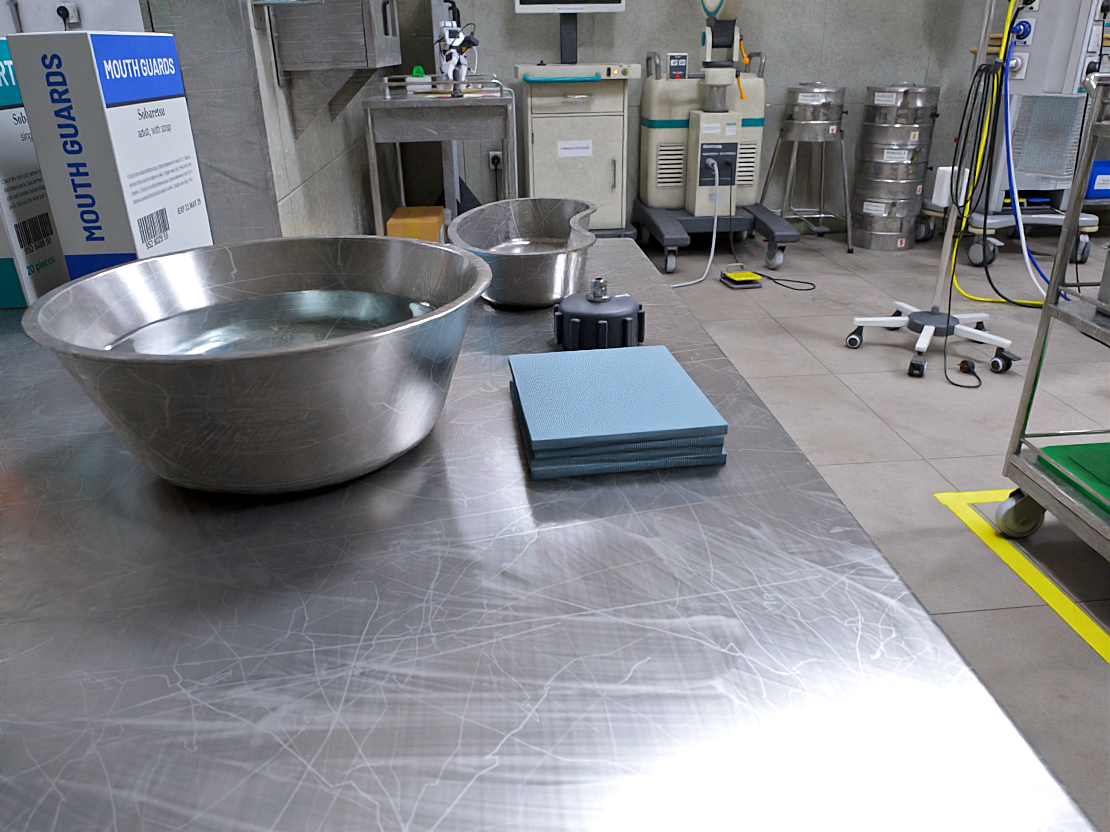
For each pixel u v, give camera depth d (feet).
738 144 12.301
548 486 0.889
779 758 0.545
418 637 0.664
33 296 1.573
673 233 11.887
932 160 14.471
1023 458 5.462
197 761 0.549
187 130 1.767
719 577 0.733
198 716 0.586
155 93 1.615
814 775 0.531
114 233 1.513
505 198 10.921
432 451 0.971
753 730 0.568
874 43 13.529
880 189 13.270
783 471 0.912
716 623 0.674
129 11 12.345
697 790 0.522
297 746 0.560
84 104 1.414
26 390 1.169
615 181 12.295
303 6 5.468
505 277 1.441
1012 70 9.814
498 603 0.703
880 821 0.498
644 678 0.617
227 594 0.720
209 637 0.667
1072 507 4.958
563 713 0.586
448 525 0.820
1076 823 0.492
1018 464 5.471
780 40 13.383
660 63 12.407
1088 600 5.025
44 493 0.890
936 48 13.647
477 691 0.607
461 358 1.260
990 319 10.177
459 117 8.133
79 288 0.936
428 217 8.992
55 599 0.715
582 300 1.285
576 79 11.291
